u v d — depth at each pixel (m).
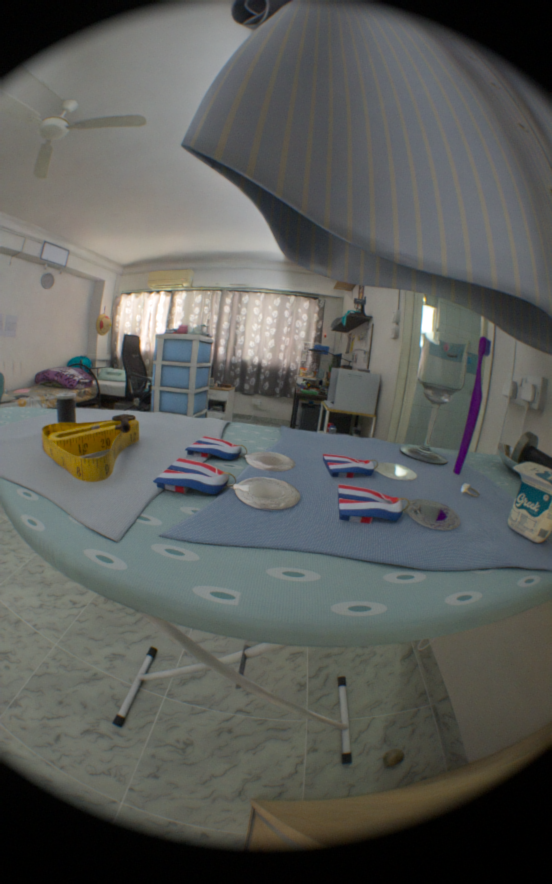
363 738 0.332
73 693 0.337
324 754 0.293
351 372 1.843
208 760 0.259
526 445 0.249
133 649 0.608
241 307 3.951
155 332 4.179
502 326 0.109
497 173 0.051
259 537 0.143
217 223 2.528
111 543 0.115
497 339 0.628
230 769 0.237
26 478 0.145
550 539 0.117
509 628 0.328
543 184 0.051
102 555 0.104
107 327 3.913
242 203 2.066
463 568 0.111
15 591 0.603
